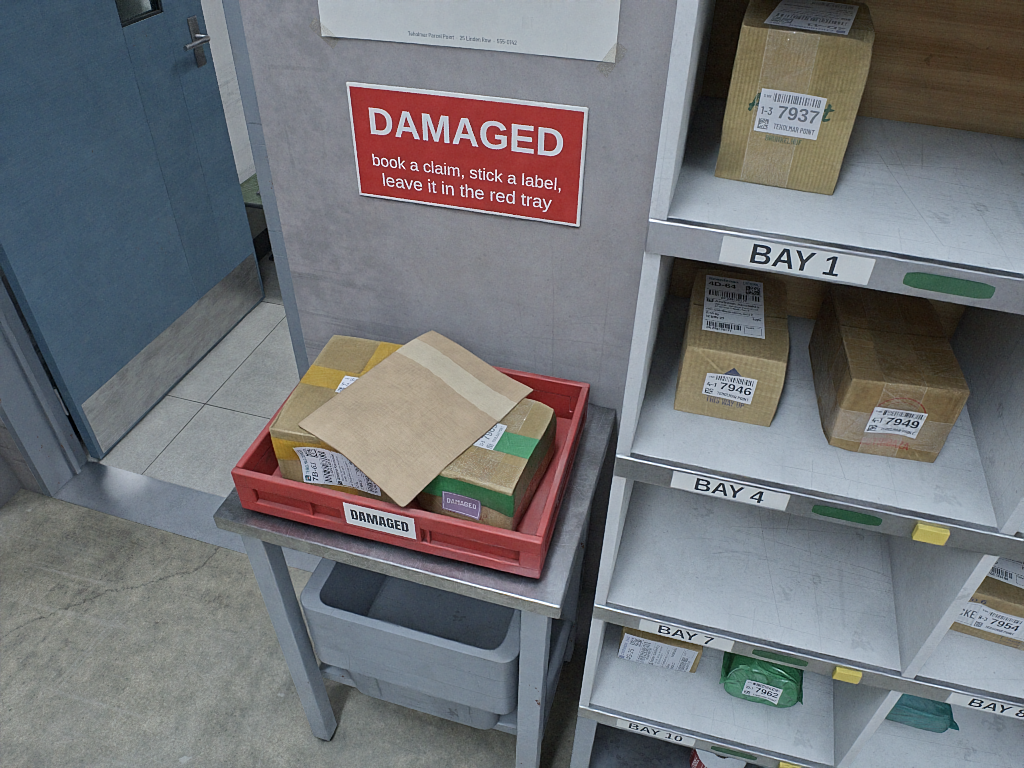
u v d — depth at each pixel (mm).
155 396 2442
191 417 2423
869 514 806
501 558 1024
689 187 722
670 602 1055
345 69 1068
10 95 1710
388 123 1096
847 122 668
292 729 1637
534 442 1087
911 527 800
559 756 1602
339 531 1080
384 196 1177
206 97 2382
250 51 1091
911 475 839
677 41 573
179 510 2118
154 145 2207
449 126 1072
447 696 1333
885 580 1084
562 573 1044
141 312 2302
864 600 1058
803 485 827
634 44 937
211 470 2243
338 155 1160
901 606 1022
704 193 712
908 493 818
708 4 704
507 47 983
